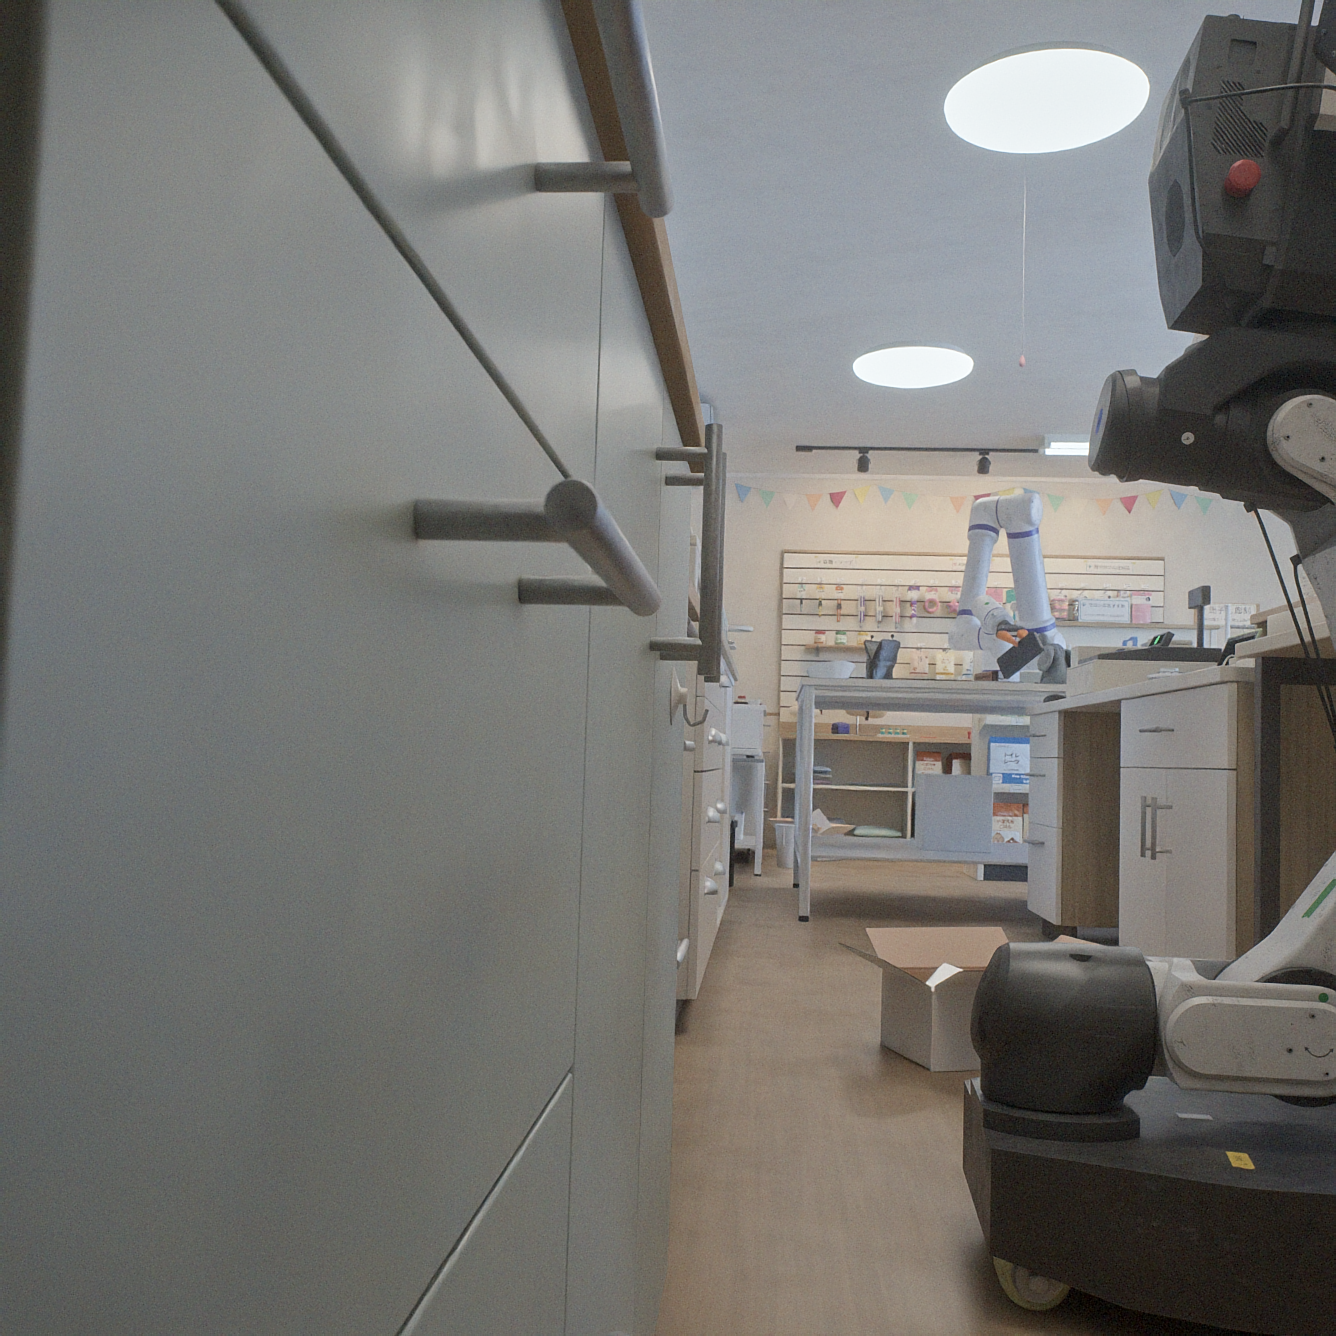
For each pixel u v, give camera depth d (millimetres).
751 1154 1897
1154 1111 1527
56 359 154
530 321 442
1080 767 4132
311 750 242
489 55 371
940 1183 1792
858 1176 1811
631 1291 891
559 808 530
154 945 182
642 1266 972
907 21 3421
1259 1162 1338
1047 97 3570
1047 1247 1328
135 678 175
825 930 4456
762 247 4958
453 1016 359
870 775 8666
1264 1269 1247
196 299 190
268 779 222
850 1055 2560
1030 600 5627
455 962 359
